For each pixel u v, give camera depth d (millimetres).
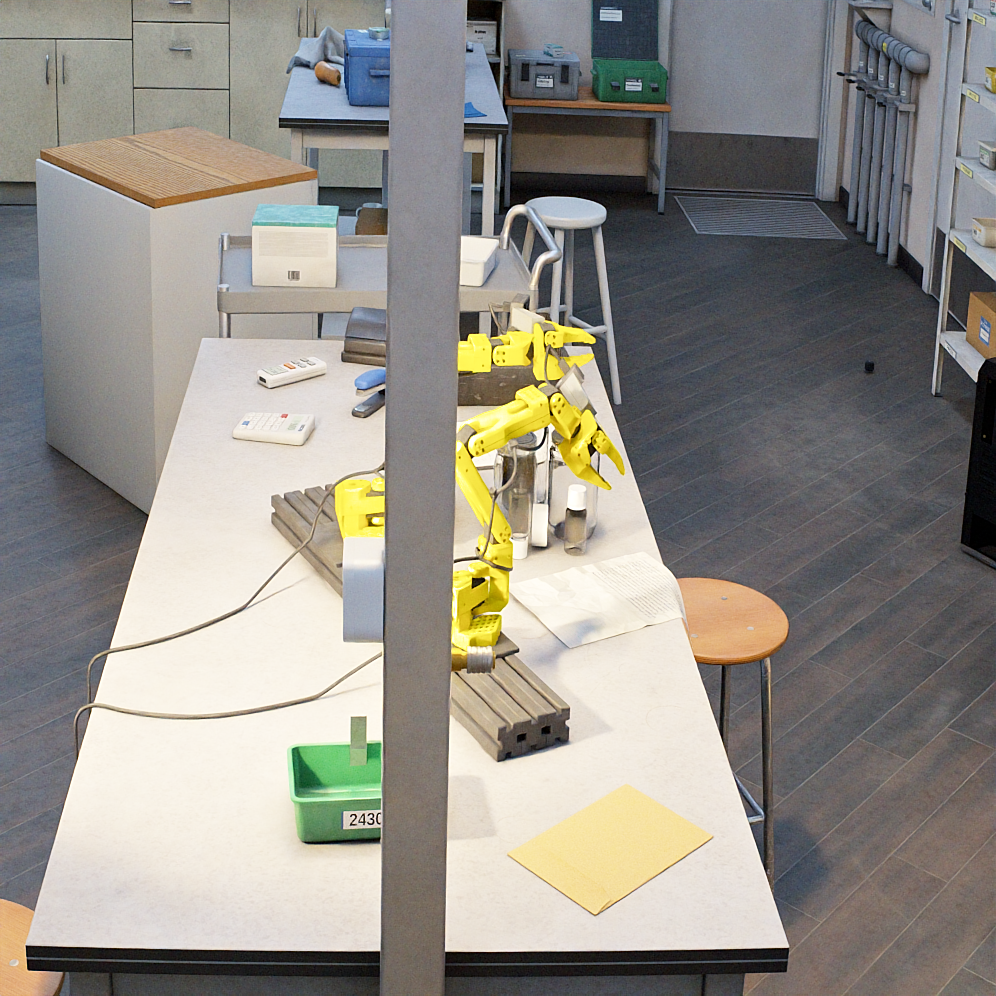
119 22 8192
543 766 2233
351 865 2015
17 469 5434
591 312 7221
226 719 2297
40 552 4899
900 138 7962
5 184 8418
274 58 8297
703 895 1994
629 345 6850
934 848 3768
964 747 4166
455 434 1640
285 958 1869
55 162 5330
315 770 2140
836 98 9130
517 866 2031
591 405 2467
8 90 8237
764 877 2031
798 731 4207
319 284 3889
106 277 5138
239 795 2135
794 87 9193
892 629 4724
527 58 8566
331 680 2408
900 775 4040
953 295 7415
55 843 2017
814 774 4030
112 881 1958
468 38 8483
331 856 2029
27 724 4052
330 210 3954
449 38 1536
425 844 1752
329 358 3637
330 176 8473
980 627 4757
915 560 5142
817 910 3549
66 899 1921
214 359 3599
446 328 1609
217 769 2185
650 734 2318
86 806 2092
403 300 1598
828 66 9114
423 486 1649
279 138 8403
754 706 4309
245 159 5367
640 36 8884
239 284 3887
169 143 5539
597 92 8700
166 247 4941
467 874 2011
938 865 3709
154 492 5111
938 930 3498
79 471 5444
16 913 2421
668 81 9056
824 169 9244
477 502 2369
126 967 1859
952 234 6288
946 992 3317
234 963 1867
